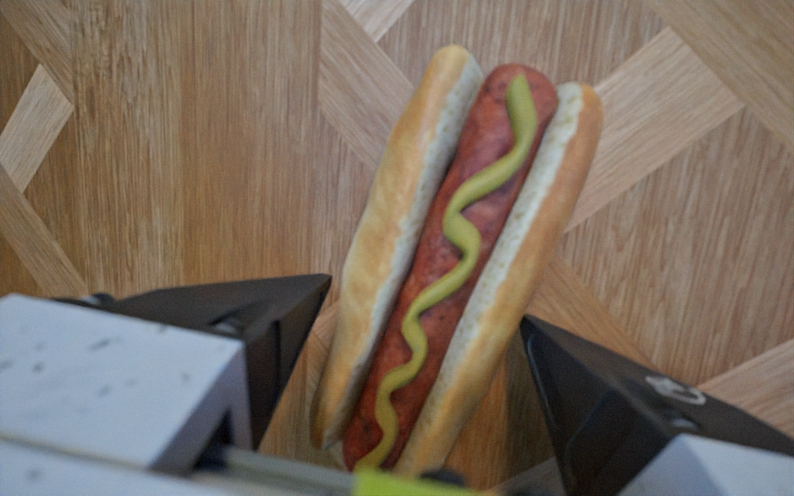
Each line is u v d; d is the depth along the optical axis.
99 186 0.179
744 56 0.100
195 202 0.163
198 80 0.154
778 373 0.107
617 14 0.107
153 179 0.168
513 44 0.116
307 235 0.148
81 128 0.178
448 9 0.121
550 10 0.112
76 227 0.188
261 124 0.148
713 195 0.106
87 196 0.183
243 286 0.084
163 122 0.162
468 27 0.120
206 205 0.161
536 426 0.131
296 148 0.144
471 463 0.140
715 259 0.108
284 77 0.142
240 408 0.056
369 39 0.130
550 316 0.124
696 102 0.104
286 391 0.162
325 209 0.144
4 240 0.208
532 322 0.105
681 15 0.103
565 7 0.111
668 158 0.108
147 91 0.163
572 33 0.111
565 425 0.077
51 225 0.194
